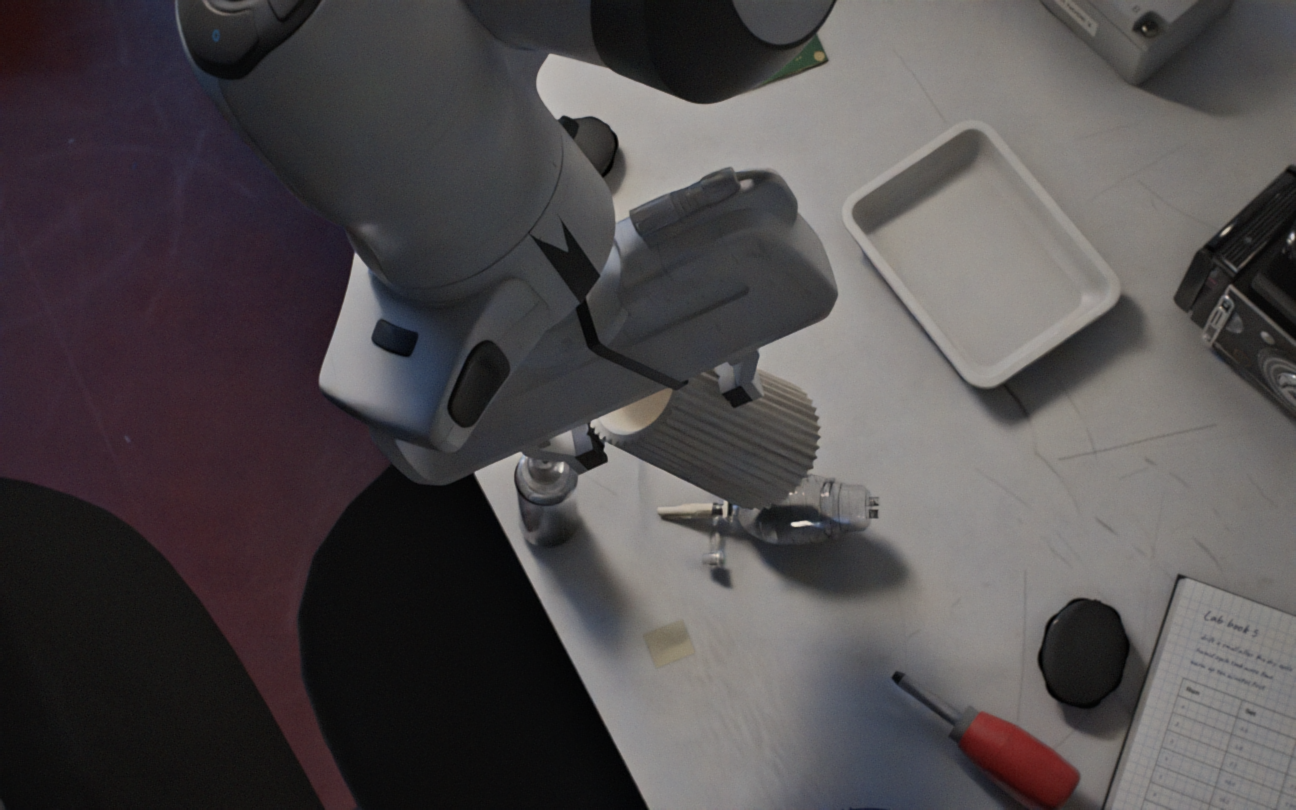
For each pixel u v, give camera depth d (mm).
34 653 893
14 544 955
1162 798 921
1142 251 1026
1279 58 1057
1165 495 981
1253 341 957
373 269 668
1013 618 966
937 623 968
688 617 980
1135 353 1007
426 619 1338
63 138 2133
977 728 923
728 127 1070
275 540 1958
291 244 2067
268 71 569
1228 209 1030
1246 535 971
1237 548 969
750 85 613
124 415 2017
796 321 757
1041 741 930
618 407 783
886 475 996
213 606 1940
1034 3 1080
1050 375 1007
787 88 1075
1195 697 935
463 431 675
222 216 2085
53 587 961
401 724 1315
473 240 644
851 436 1005
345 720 1320
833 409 1010
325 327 2032
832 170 1056
